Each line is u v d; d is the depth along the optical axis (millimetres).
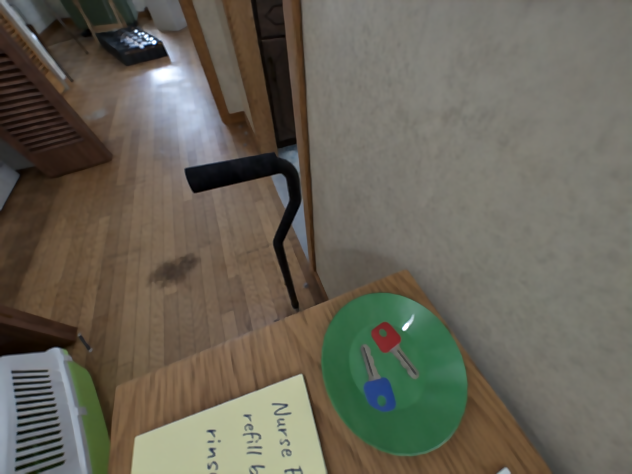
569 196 121
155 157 1654
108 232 1255
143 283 1076
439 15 155
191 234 1243
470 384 194
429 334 204
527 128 129
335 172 424
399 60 199
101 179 1515
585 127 108
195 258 1154
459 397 172
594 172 110
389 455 168
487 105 144
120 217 1318
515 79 127
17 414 558
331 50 299
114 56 2892
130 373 861
